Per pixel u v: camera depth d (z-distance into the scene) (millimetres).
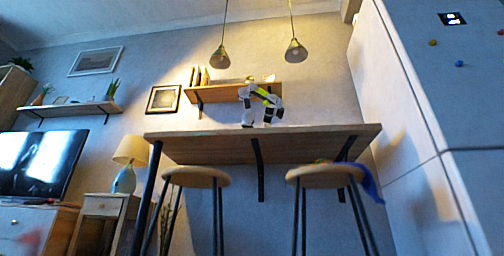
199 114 1884
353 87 1807
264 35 2271
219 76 2091
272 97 1423
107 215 1242
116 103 2132
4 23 2604
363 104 1581
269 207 1460
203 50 2303
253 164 1621
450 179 786
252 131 1172
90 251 1380
